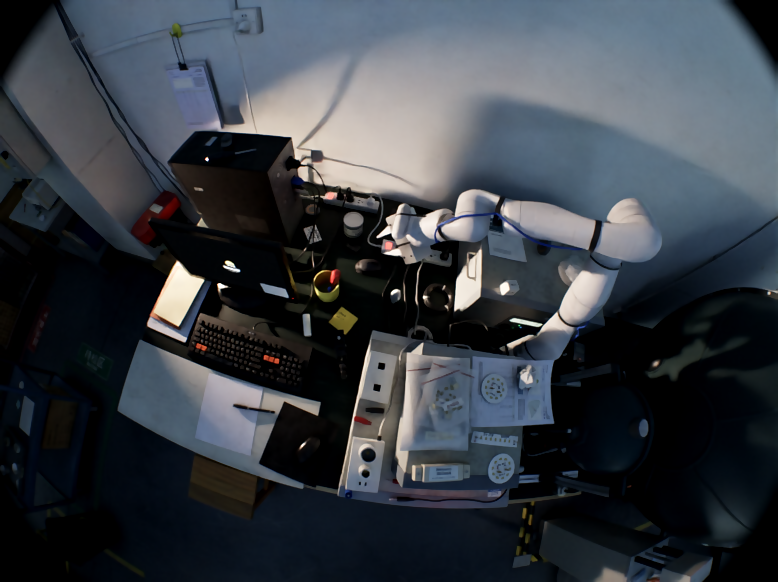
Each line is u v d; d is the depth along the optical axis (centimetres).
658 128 56.1
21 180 72.4
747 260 81.0
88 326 127.0
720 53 24.3
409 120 83.5
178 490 100.9
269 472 64.9
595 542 76.9
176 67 61.0
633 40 37.5
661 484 62.1
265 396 75.3
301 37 58.8
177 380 70.9
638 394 52.9
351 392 81.0
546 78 58.5
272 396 75.7
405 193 116.9
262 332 82.2
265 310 88.1
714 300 78.5
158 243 124.9
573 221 37.7
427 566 104.7
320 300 93.0
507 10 44.3
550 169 87.9
